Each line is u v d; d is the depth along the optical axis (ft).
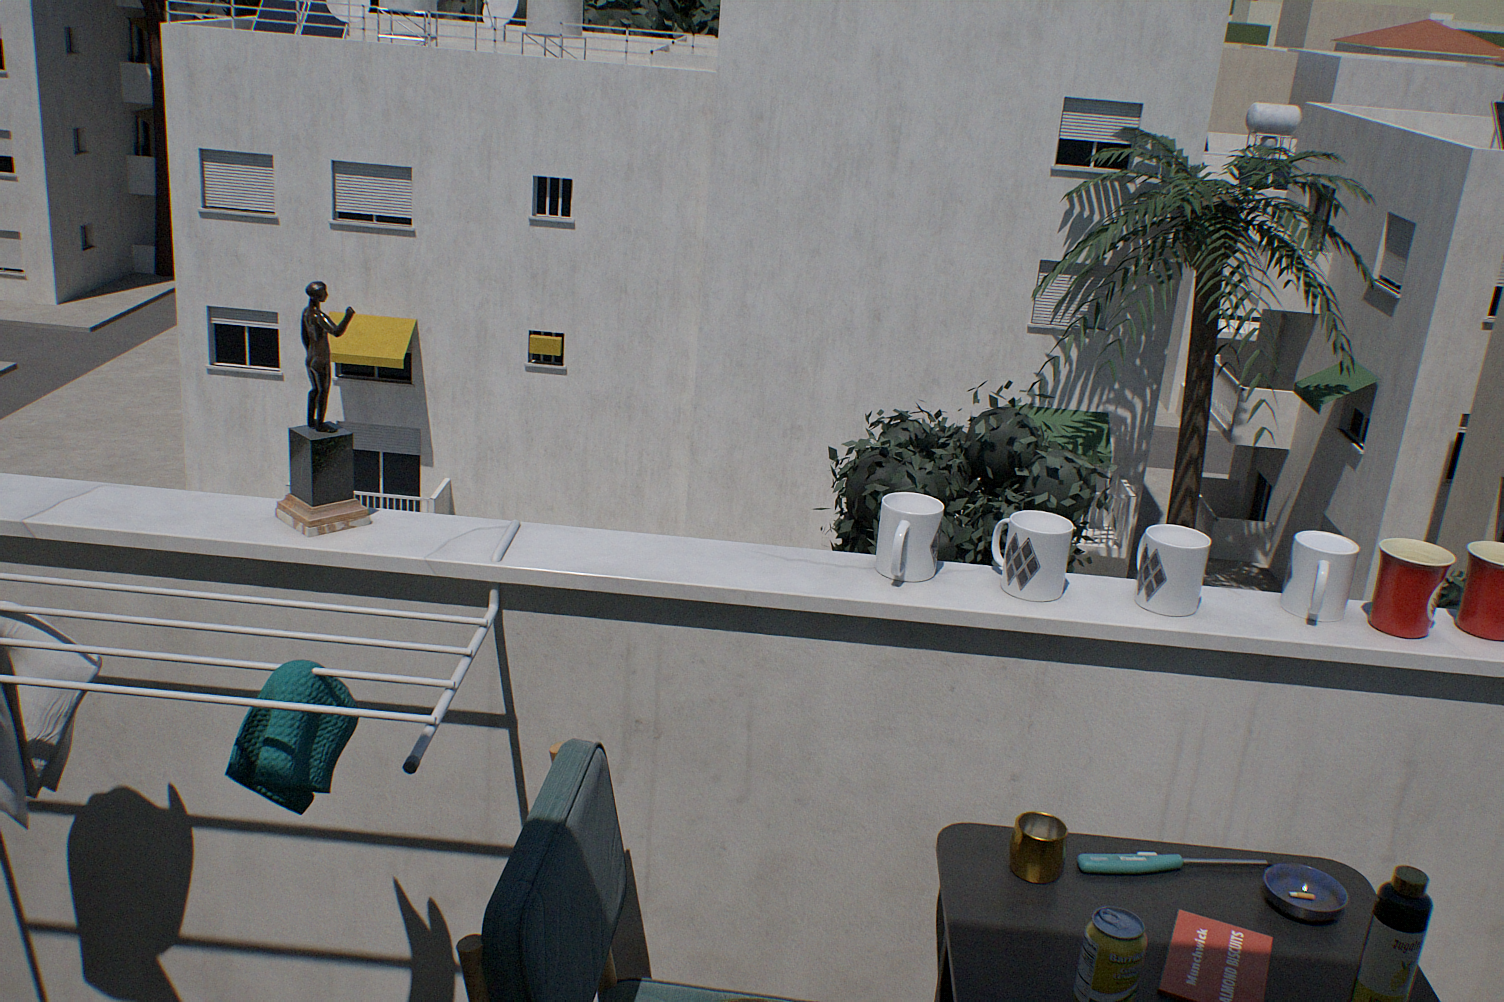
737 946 6.795
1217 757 6.335
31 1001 7.114
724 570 6.279
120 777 6.661
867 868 6.616
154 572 6.305
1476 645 6.169
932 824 6.522
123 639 6.422
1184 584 6.144
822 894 6.675
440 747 6.522
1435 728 6.234
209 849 6.767
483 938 4.911
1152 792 6.409
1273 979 5.561
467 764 6.544
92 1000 7.093
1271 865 6.245
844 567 6.419
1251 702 6.239
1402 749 6.275
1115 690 6.253
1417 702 6.198
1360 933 5.885
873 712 6.350
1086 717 6.304
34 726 5.948
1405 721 6.231
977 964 5.500
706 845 6.620
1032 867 5.991
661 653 6.308
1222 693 6.232
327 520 6.297
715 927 6.766
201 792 6.665
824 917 6.716
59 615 5.792
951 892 5.920
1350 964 5.688
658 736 6.445
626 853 6.657
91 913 6.922
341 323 6.033
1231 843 6.474
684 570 6.244
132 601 6.357
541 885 5.133
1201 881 6.139
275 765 5.401
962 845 6.248
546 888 5.152
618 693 6.384
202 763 6.614
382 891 6.795
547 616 6.277
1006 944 5.629
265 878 6.805
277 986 7.009
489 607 6.218
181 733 6.567
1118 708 6.281
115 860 6.814
